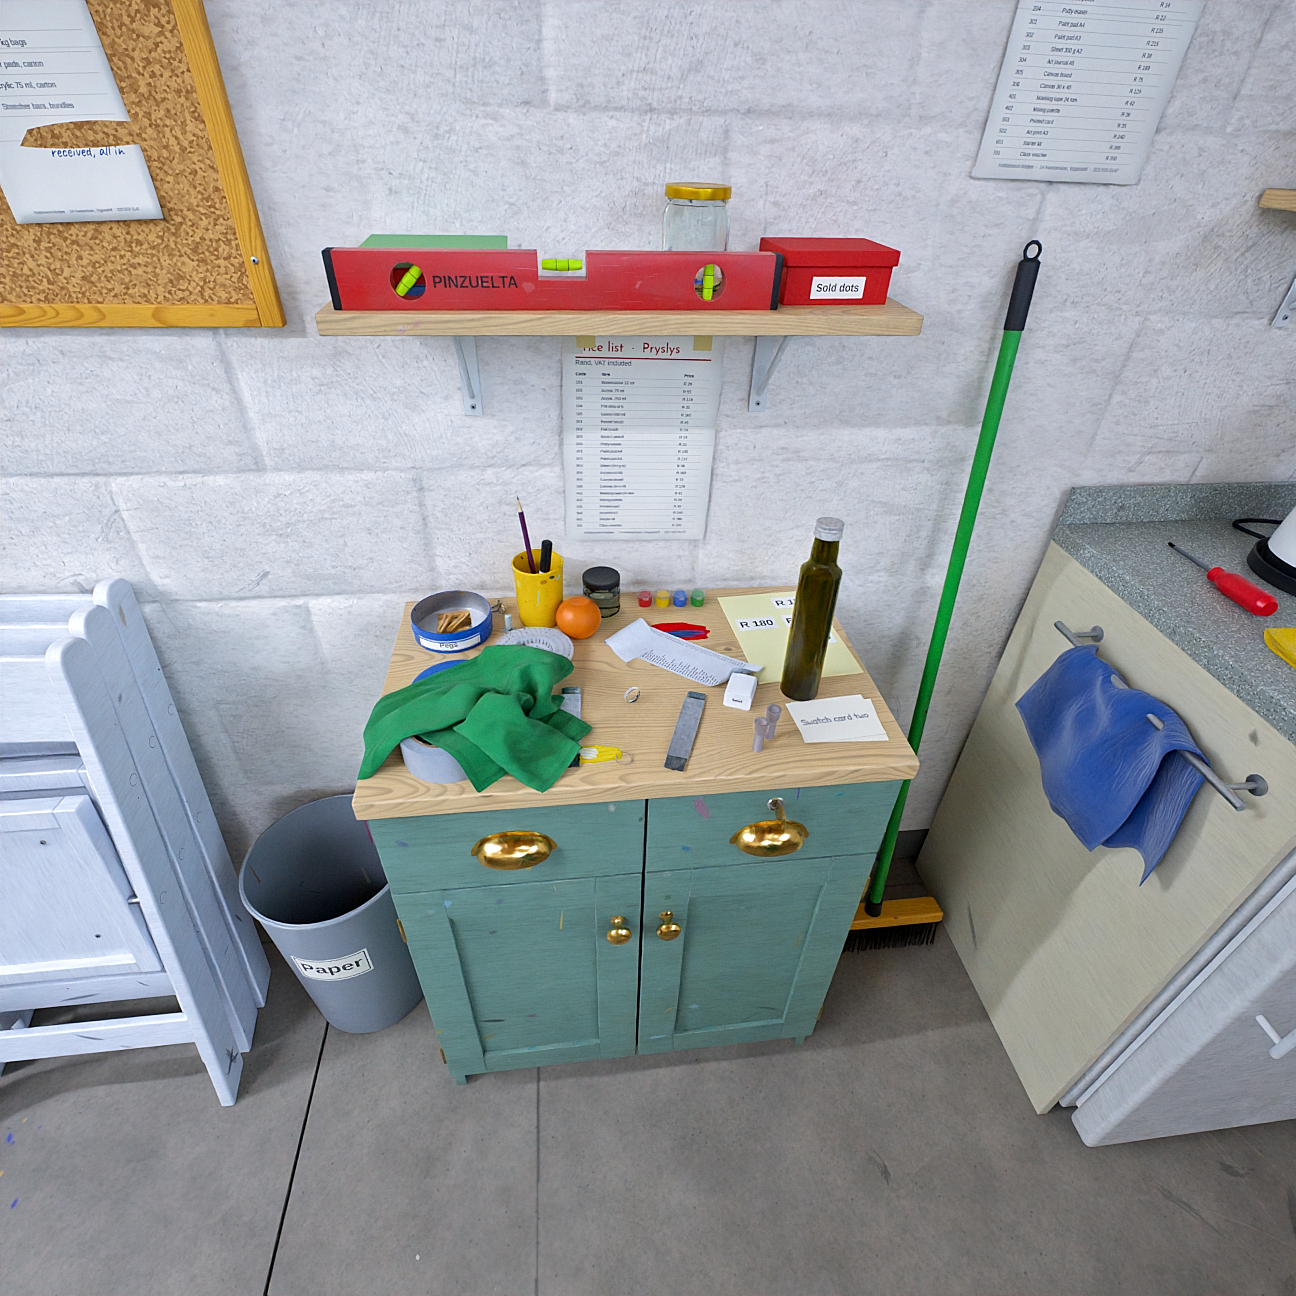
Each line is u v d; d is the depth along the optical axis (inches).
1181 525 44.69
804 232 33.63
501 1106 49.20
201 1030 45.46
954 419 40.19
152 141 28.29
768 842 34.64
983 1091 50.84
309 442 36.71
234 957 49.90
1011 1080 51.47
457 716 31.28
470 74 28.69
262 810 52.53
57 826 37.80
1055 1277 42.75
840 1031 53.89
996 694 52.02
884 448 40.77
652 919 39.02
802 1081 51.02
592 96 29.56
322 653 44.80
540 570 38.31
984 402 39.80
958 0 29.11
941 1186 46.24
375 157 29.89
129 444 35.72
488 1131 47.98
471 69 28.60
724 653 39.25
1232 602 37.57
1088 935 43.83
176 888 43.08
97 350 32.97
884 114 31.11
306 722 47.94
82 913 41.90
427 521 40.23
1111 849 41.58
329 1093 49.54
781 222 33.21
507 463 38.76
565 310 28.48
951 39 29.84
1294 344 39.97
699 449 39.31
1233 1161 47.83
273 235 31.14
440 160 30.22
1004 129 31.85
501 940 39.05
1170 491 43.77
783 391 38.14
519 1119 48.60
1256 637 35.03
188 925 44.18
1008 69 30.53
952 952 59.26
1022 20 29.57
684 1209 44.88
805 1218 44.69
